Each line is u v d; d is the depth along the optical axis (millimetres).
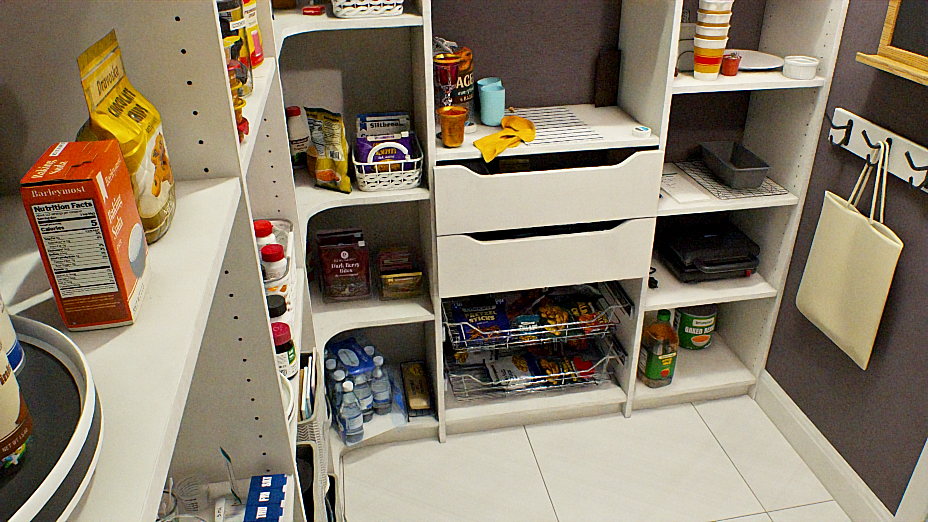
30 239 642
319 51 1963
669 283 2288
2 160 718
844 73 1858
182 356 480
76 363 417
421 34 1709
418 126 1997
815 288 1980
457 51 2049
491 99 1957
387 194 1854
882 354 1817
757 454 2217
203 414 914
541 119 2047
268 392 916
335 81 2010
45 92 695
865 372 1888
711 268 2183
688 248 2243
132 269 522
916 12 1583
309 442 1306
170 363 473
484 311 2281
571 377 2304
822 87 1922
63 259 478
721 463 2187
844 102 1870
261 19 1260
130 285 513
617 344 2337
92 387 389
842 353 1978
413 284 2095
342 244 2051
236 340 870
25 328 449
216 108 733
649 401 2407
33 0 654
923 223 1640
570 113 2096
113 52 630
